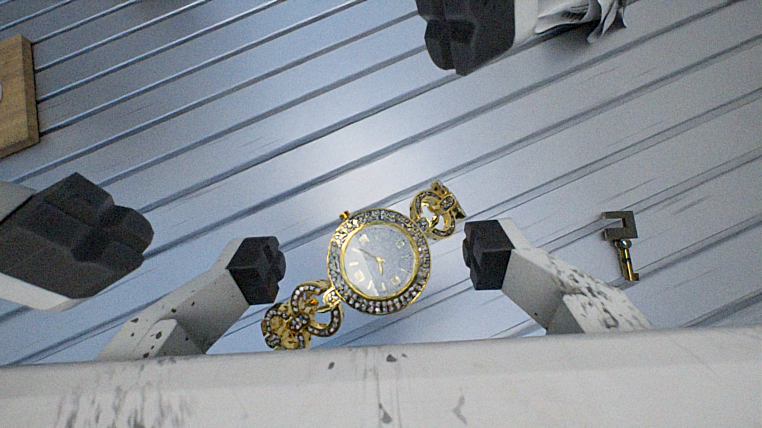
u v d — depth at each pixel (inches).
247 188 11.74
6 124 13.07
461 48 1.98
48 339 10.83
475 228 3.33
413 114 11.96
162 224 11.66
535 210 10.49
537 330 9.47
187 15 14.57
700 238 9.76
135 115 13.21
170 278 11.03
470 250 3.56
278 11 14.10
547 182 10.76
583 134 11.08
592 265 9.84
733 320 9.05
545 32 12.44
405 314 10.40
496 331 9.57
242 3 14.45
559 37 12.31
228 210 11.56
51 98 14.24
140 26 14.73
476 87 12.03
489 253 3.02
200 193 11.87
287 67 13.43
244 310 3.43
